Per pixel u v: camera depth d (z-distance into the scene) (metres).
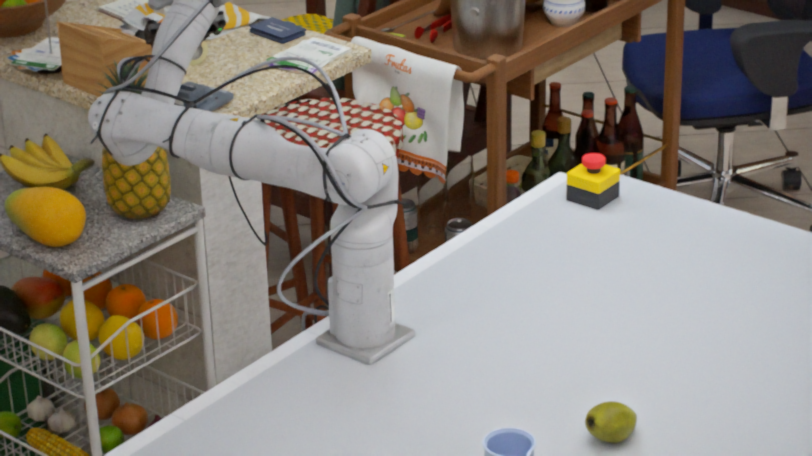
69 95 3.614
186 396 3.757
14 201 3.351
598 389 2.881
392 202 2.904
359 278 2.921
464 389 2.890
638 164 4.701
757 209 5.282
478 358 2.967
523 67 4.190
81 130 3.653
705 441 2.753
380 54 4.183
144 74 3.608
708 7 5.232
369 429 2.801
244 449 2.763
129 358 3.452
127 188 3.363
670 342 2.995
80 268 3.267
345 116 4.183
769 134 5.703
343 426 2.810
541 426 2.798
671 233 3.310
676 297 3.117
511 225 3.350
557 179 3.510
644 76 5.041
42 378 3.451
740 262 3.215
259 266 3.677
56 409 3.806
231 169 2.932
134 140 3.002
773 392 2.862
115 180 3.369
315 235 4.422
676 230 3.320
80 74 3.589
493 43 4.213
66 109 3.659
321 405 2.860
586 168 3.416
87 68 3.566
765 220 3.345
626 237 3.301
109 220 3.421
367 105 4.235
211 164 2.952
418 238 4.664
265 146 2.895
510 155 4.987
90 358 3.347
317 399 2.875
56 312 3.614
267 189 4.163
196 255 3.495
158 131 2.982
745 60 4.683
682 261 3.222
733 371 2.916
